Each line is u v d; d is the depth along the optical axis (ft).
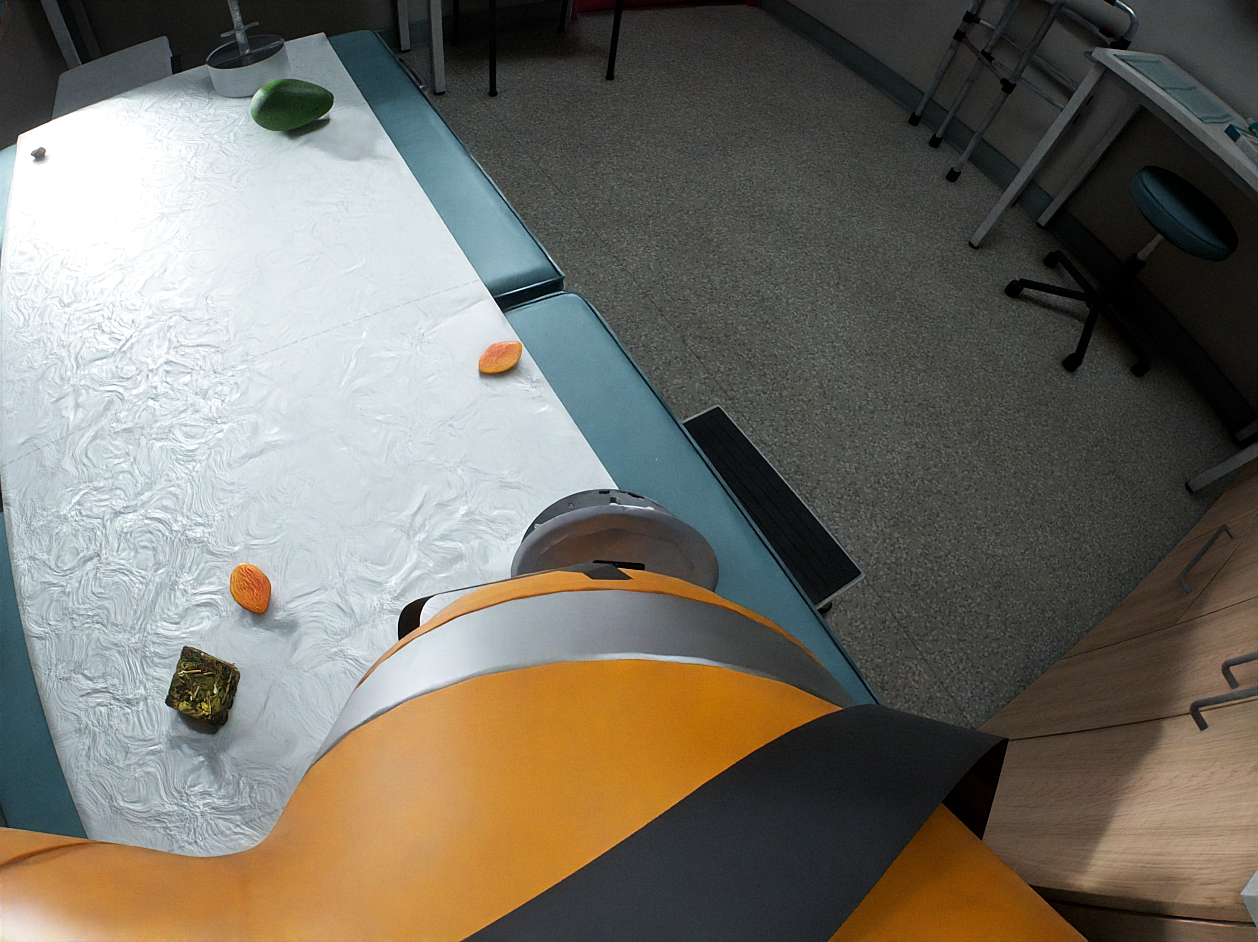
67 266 1.867
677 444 1.843
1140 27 4.426
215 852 1.174
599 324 2.021
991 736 0.166
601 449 1.803
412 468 1.699
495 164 5.675
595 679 0.186
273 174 2.178
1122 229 5.775
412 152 2.317
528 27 7.116
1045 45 5.380
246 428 1.683
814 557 3.414
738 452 3.655
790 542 3.437
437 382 1.834
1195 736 1.740
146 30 4.750
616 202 5.602
